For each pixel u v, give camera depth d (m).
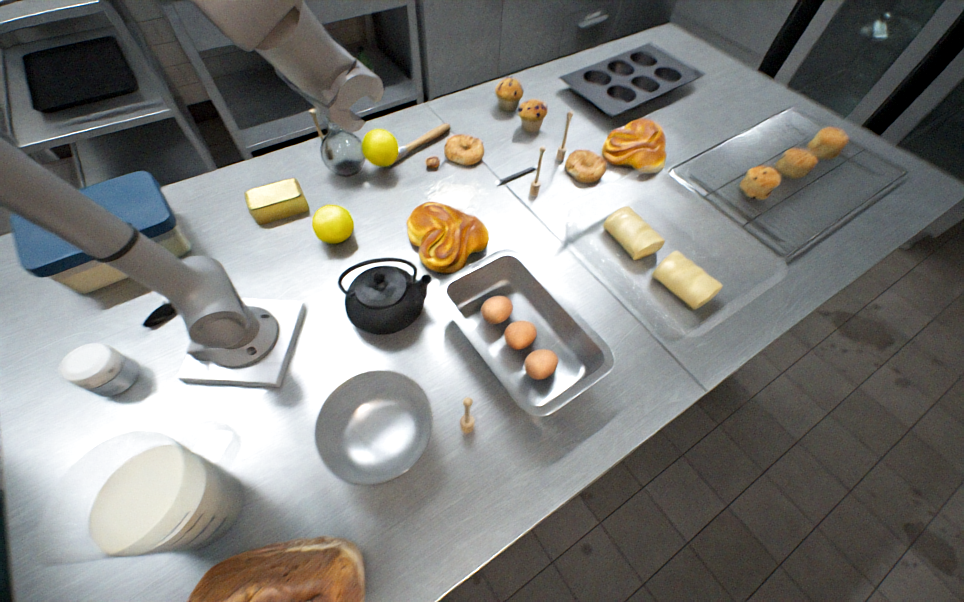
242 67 2.292
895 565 1.311
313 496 0.532
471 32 2.163
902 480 1.450
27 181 0.339
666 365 0.652
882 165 0.942
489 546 0.509
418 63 2.136
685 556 1.298
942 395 1.630
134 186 0.695
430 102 1.011
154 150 1.954
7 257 0.714
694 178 0.891
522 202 0.838
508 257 0.680
